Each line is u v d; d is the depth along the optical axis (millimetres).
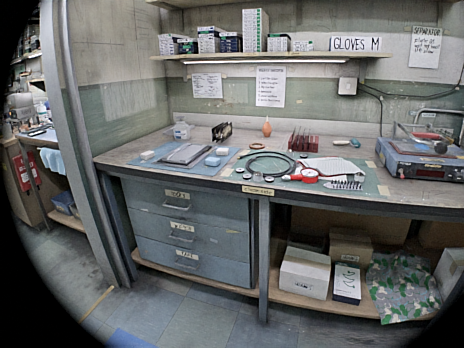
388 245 1244
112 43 1012
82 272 1197
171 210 965
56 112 834
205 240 965
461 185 692
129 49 1121
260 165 878
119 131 1112
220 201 877
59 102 812
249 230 895
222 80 1344
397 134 1168
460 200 609
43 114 1614
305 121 1280
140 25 1172
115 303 1036
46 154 1091
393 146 857
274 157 956
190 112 1467
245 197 793
